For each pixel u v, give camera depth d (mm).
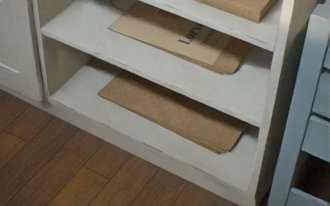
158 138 1564
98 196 1543
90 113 1618
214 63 1405
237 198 1521
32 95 1654
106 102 1647
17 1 1448
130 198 1542
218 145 1529
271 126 1303
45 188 1555
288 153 1282
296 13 1118
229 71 1390
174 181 1582
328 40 1067
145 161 1625
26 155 1628
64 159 1622
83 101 1647
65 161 1618
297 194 1351
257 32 1183
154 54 1438
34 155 1629
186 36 1471
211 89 1362
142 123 1598
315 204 1339
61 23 1510
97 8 1555
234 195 1520
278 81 1202
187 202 1538
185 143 1555
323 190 1572
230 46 1448
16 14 1479
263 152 1344
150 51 1445
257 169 1387
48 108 1724
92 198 1538
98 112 1621
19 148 1644
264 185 1499
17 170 1592
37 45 1541
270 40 1168
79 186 1563
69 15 1533
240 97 1347
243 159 1523
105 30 1495
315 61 1106
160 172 1601
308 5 1176
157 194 1552
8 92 1786
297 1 1092
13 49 1581
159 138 1564
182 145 1550
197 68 1409
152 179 1585
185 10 1225
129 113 1621
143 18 1515
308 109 1183
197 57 1419
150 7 1546
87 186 1564
